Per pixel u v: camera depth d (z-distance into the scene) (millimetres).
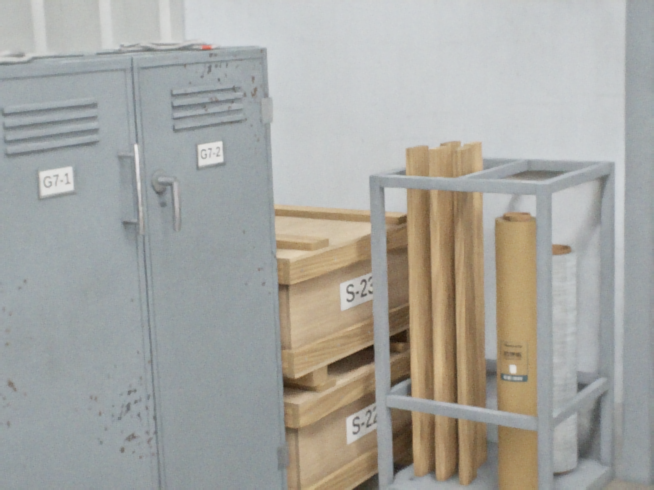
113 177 2029
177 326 2191
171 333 2179
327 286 2601
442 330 2652
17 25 2541
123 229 2058
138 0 2835
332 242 2605
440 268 2624
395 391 2698
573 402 2567
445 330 2664
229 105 2268
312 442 2589
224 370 2313
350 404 2707
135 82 2057
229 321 2315
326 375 2589
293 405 2514
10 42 2528
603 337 2717
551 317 2427
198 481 2272
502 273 2515
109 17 2739
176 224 2111
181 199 2176
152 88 2093
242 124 2306
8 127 1835
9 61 1840
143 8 2851
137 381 2113
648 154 2614
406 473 2766
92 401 2025
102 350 2036
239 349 2347
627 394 2735
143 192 2093
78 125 1952
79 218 1971
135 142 2067
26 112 1863
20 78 1849
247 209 2337
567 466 2720
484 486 2673
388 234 2756
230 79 2267
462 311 2609
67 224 1950
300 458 2555
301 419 2516
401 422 2906
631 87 2609
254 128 2338
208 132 2225
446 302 2659
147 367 2130
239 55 2282
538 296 2415
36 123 1878
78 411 2000
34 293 1902
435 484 2695
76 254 1971
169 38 2910
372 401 2786
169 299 2168
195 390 2246
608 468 2755
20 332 1884
